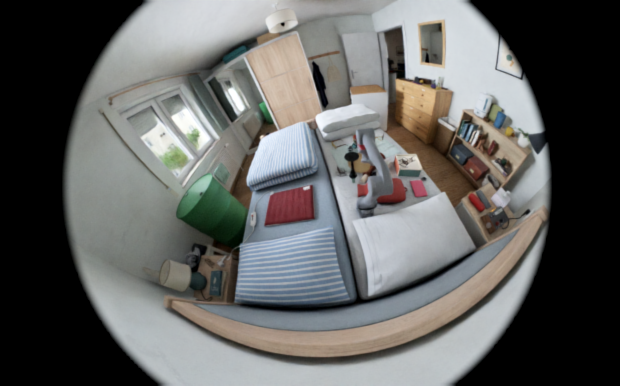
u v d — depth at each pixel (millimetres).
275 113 2592
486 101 437
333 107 3186
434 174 1270
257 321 303
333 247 642
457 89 829
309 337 196
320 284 503
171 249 956
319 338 186
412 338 106
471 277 152
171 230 1037
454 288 167
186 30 476
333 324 260
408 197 717
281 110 2558
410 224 526
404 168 776
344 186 953
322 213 865
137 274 468
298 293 497
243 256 714
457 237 381
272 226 920
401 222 557
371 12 1191
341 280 521
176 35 442
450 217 454
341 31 1716
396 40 2431
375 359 108
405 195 681
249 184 1154
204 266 822
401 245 480
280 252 648
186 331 160
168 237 970
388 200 714
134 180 685
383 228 583
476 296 83
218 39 1032
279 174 1087
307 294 493
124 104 460
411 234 493
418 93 1316
